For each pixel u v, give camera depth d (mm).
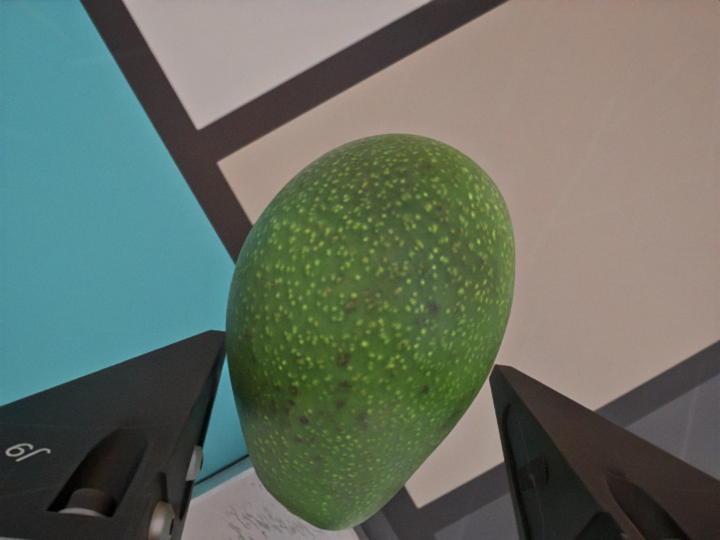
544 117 206
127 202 200
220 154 200
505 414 116
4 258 200
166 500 75
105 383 88
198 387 92
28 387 206
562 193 210
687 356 222
